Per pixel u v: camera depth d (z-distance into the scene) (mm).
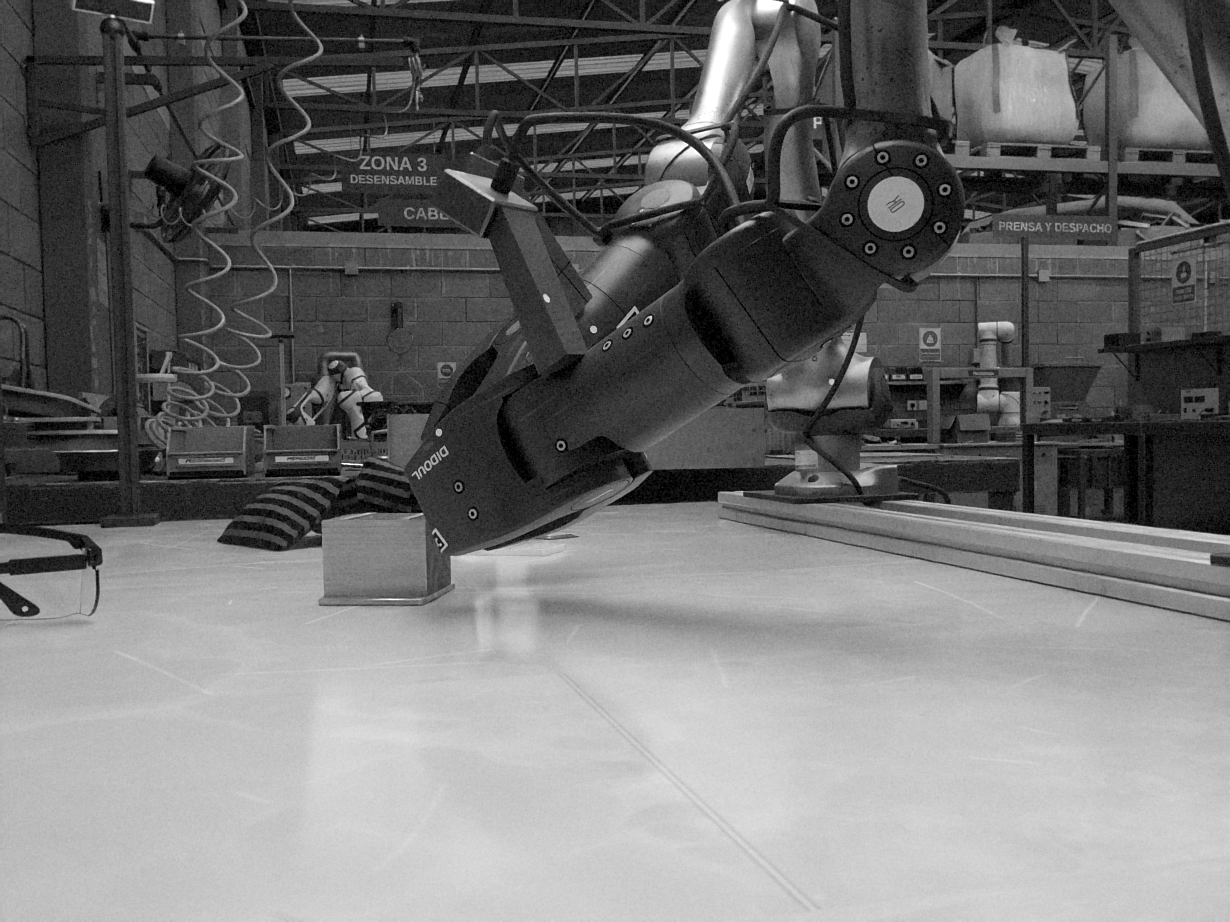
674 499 1826
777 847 301
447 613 694
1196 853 291
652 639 597
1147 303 11280
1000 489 1949
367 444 2242
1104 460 10584
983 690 471
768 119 1090
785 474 1865
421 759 387
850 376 1165
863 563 902
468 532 682
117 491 1647
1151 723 415
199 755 397
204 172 2135
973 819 319
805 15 1028
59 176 5009
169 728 434
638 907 265
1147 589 673
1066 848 296
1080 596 715
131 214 7203
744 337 597
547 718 439
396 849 304
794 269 587
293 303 9542
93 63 4898
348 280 9632
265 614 703
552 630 629
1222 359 6462
